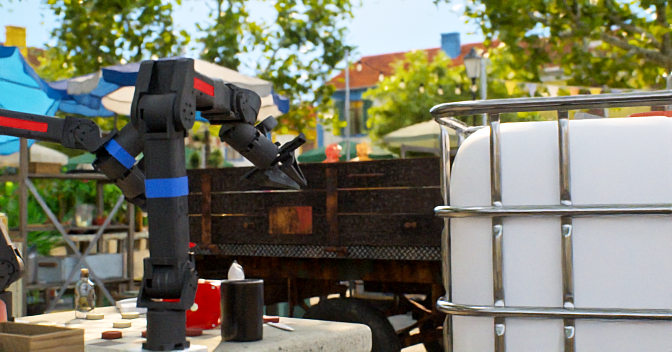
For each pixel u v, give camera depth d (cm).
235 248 412.3
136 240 950.4
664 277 177.0
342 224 375.8
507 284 186.8
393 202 362.0
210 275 461.4
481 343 188.7
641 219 178.9
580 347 181.5
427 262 379.8
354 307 389.4
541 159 186.4
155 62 140.5
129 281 605.8
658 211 174.6
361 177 371.2
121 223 869.7
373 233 366.9
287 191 393.1
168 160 135.2
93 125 174.0
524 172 186.9
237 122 162.5
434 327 505.8
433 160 352.3
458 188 194.6
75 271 566.1
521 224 186.4
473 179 191.4
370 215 368.0
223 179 414.5
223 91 153.9
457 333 194.6
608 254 180.6
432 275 391.3
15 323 142.1
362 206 370.4
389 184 363.4
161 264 137.7
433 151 1085.5
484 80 1048.6
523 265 185.9
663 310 173.9
